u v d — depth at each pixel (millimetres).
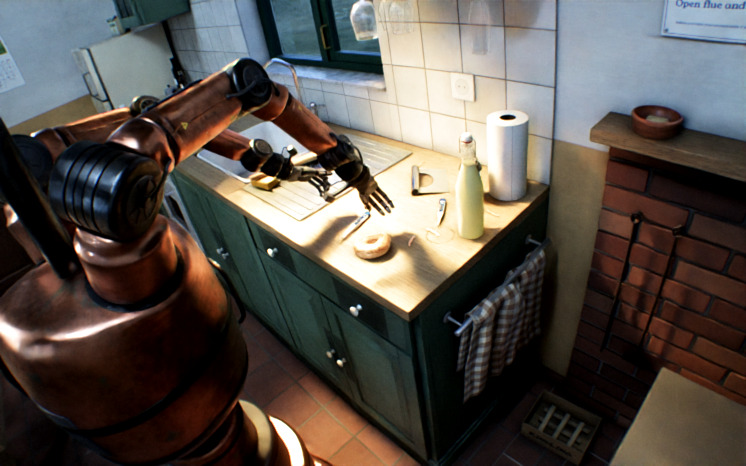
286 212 1334
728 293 937
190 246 706
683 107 856
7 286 2744
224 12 2125
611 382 1390
